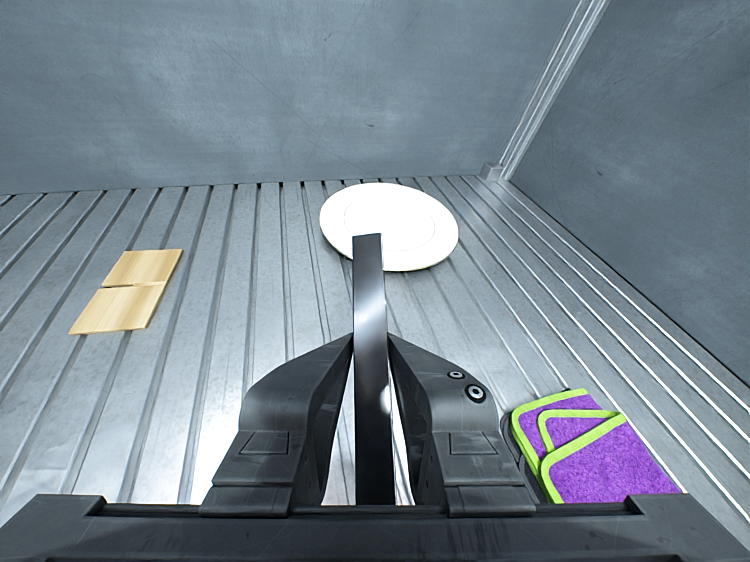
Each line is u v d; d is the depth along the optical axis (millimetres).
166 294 318
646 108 376
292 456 58
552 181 538
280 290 341
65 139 379
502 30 420
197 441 232
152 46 330
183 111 392
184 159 445
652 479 215
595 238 473
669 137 357
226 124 421
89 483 196
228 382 257
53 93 337
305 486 64
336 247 381
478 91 489
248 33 345
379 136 507
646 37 363
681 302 370
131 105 370
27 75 318
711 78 311
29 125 355
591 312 379
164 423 228
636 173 399
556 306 375
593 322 362
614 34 398
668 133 357
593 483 212
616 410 285
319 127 464
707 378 320
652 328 367
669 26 339
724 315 331
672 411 286
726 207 316
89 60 324
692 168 340
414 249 402
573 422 247
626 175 412
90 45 314
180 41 333
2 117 341
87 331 271
